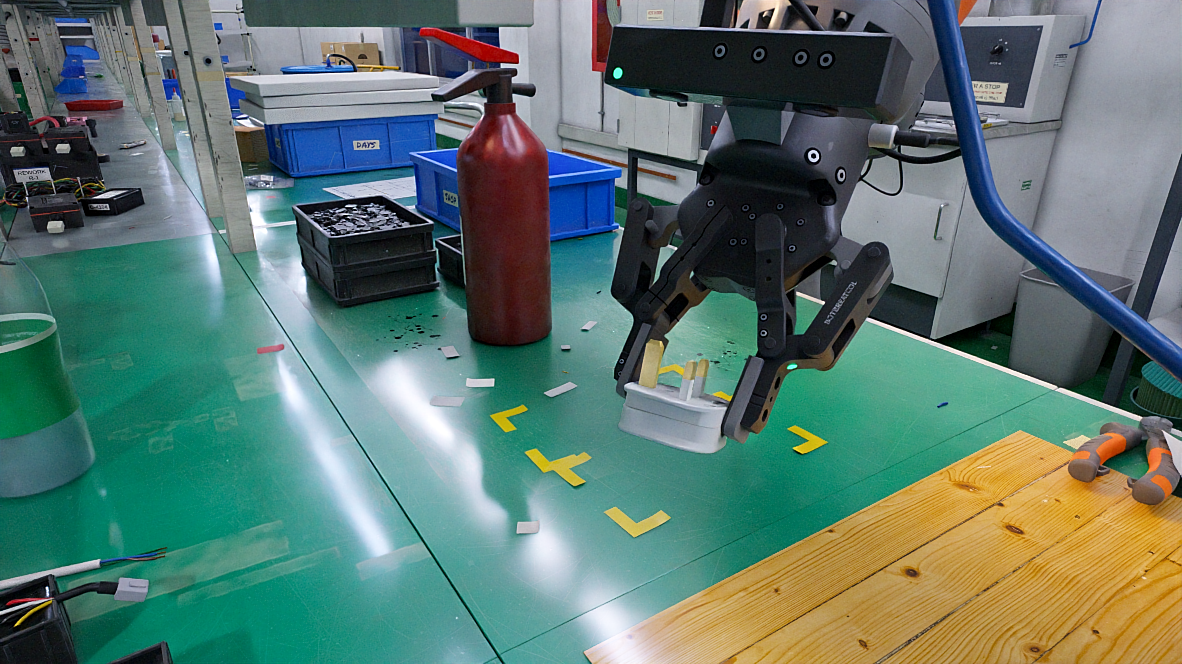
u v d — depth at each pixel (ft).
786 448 2.186
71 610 1.602
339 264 3.217
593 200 4.373
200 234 4.495
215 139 3.872
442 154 5.030
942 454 2.155
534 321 2.880
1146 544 1.778
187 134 8.634
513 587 1.648
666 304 1.180
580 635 1.518
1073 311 7.839
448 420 2.350
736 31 0.958
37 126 9.293
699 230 1.168
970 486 1.997
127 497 1.982
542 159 2.690
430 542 1.794
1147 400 5.961
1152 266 6.891
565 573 1.690
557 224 4.290
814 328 1.046
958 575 1.675
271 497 1.976
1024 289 8.217
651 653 1.468
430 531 1.833
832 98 0.892
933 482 2.014
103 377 2.661
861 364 2.728
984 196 0.860
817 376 2.636
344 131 6.242
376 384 2.590
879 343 2.908
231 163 3.950
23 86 9.486
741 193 1.182
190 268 3.861
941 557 1.732
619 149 15.926
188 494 1.992
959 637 1.507
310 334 3.016
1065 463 2.102
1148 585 1.649
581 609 1.586
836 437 2.244
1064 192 8.703
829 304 1.048
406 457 2.149
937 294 8.433
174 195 5.538
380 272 3.320
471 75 2.534
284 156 6.290
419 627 1.545
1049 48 7.913
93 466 2.123
